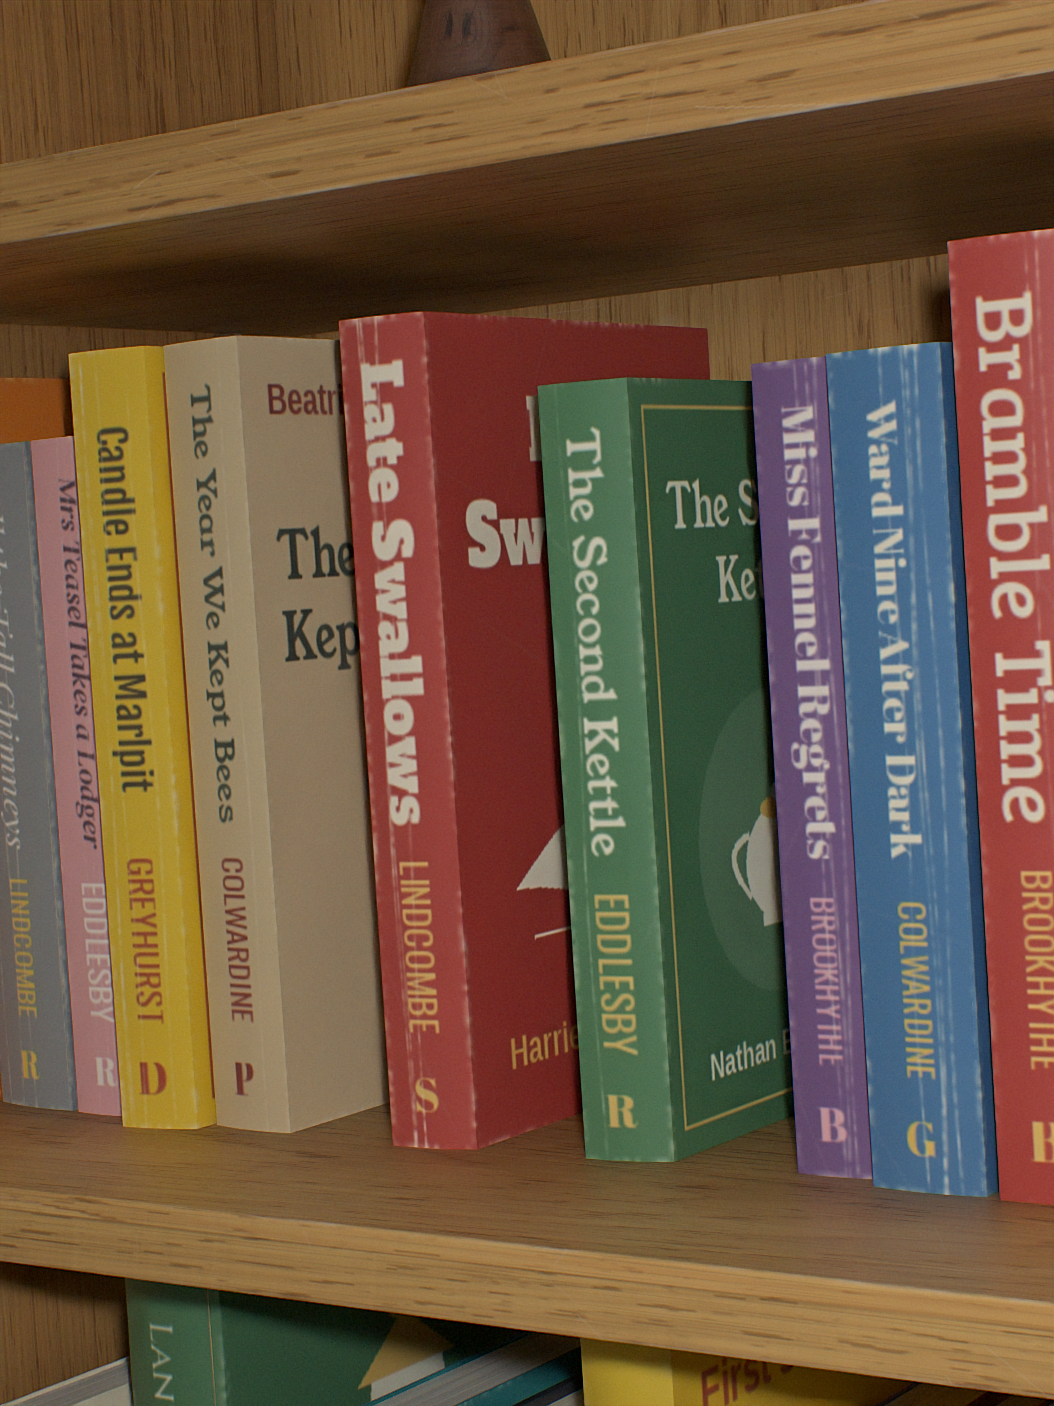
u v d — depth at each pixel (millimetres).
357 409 666
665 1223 582
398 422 661
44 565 738
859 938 600
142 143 607
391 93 568
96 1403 770
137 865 714
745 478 672
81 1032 743
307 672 710
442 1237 583
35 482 738
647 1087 640
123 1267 637
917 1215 575
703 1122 650
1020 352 567
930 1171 593
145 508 706
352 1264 598
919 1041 592
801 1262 543
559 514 640
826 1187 605
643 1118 641
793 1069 619
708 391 659
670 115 530
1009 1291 513
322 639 715
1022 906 576
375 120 571
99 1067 740
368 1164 658
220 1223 619
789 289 823
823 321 818
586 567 637
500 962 676
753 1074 669
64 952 747
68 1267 647
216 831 707
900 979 594
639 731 635
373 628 669
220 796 705
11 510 744
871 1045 600
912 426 582
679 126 529
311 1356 758
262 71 922
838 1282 529
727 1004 660
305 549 710
